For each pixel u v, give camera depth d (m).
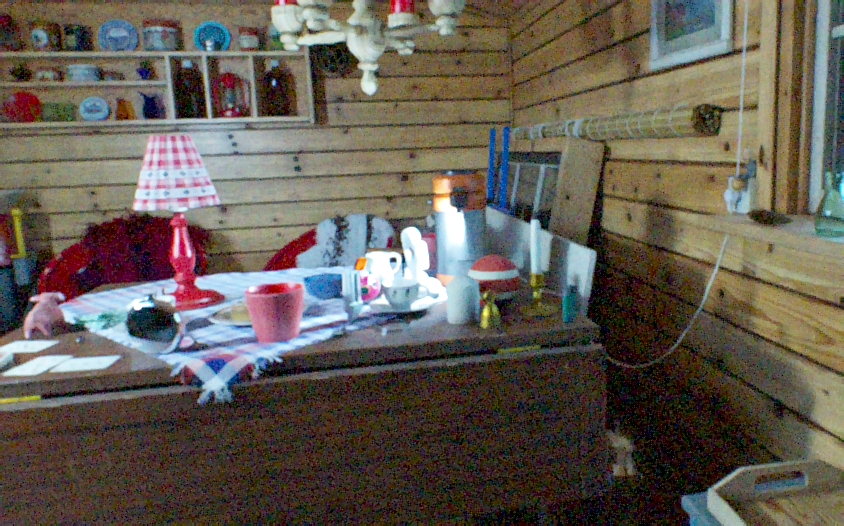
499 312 1.305
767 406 1.501
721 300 1.668
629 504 1.738
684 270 1.852
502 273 1.288
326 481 1.088
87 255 3.147
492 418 1.134
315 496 1.088
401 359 1.122
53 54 3.093
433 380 1.102
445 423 1.118
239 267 3.563
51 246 3.353
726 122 1.595
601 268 2.504
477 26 3.651
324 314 1.335
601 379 1.168
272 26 3.296
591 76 2.479
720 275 1.665
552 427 1.161
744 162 1.427
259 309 1.124
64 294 2.953
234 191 3.500
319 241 3.373
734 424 1.644
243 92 3.357
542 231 1.936
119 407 1.002
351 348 1.102
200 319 1.329
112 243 3.151
